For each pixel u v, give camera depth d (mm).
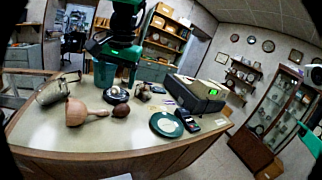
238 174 1137
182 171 1066
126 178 316
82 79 500
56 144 170
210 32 2486
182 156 573
